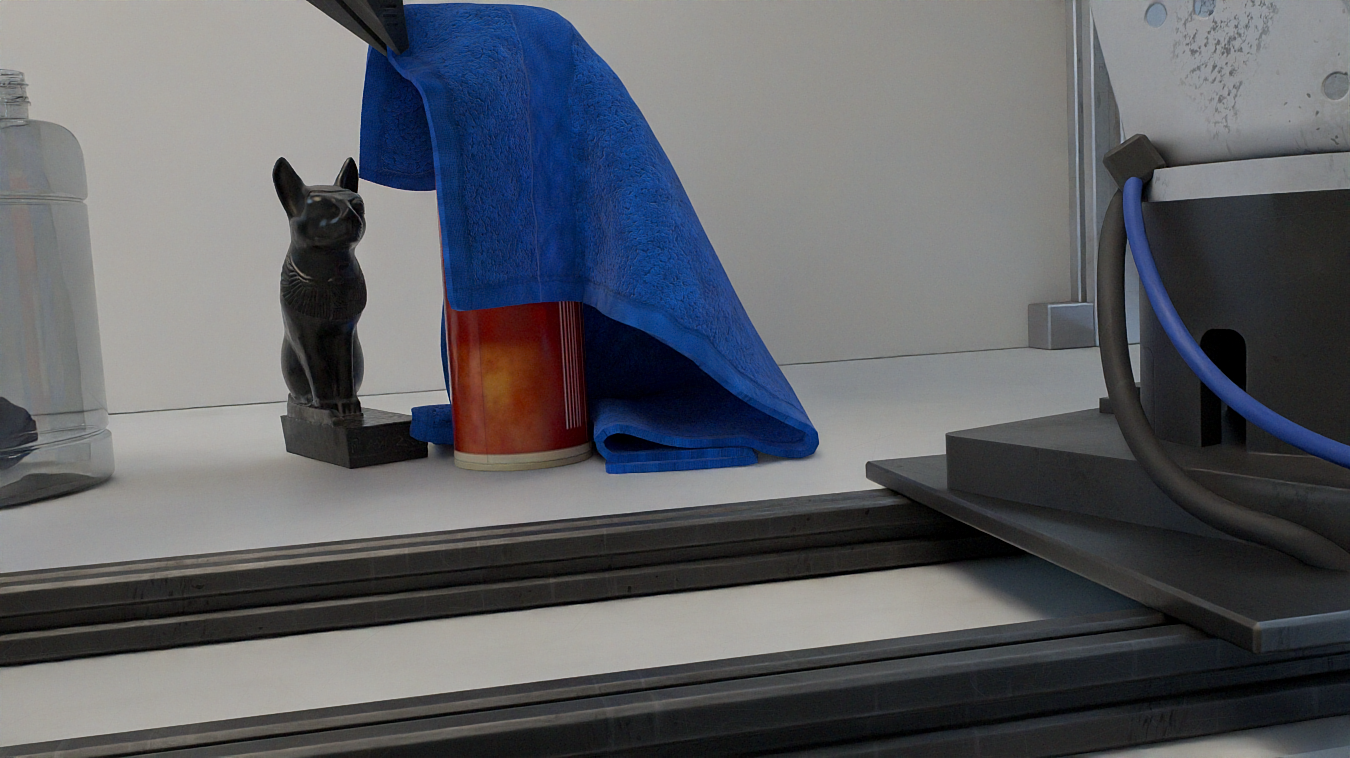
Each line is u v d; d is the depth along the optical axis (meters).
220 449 0.694
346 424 0.615
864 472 0.526
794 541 0.365
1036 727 0.229
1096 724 0.231
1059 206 1.041
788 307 0.999
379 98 0.576
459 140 0.515
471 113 0.521
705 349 0.537
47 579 0.325
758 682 0.221
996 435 0.343
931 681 0.223
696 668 0.230
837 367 0.964
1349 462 0.253
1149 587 0.251
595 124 0.564
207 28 0.890
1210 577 0.250
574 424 0.585
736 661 0.233
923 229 1.017
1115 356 0.296
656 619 0.332
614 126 0.560
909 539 0.370
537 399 0.572
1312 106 0.290
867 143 1.001
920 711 0.225
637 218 0.546
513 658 0.306
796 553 0.363
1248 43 0.302
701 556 0.360
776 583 0.361
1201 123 0.314
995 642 0.239
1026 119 1.028
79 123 0.878
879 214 1.008
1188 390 0.311
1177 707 0.235
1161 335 0.320
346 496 0.533
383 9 0.526
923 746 0.224
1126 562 0.264
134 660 0.321
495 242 0.528
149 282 0.897
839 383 0.856
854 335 1.013
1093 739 0.231
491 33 0.544
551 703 0.216
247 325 0.914
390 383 0.939
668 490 0.509
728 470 0.547
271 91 0.903
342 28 0.909
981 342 1.037
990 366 0.914
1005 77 1.021
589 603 0.351
